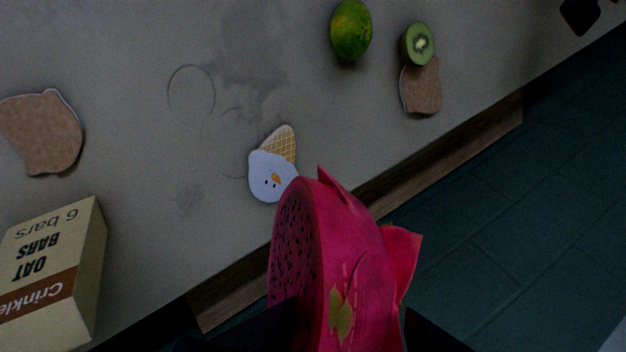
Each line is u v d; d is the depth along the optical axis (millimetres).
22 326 282
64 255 341
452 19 573
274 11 453
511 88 689
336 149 563
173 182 472
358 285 136
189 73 435
